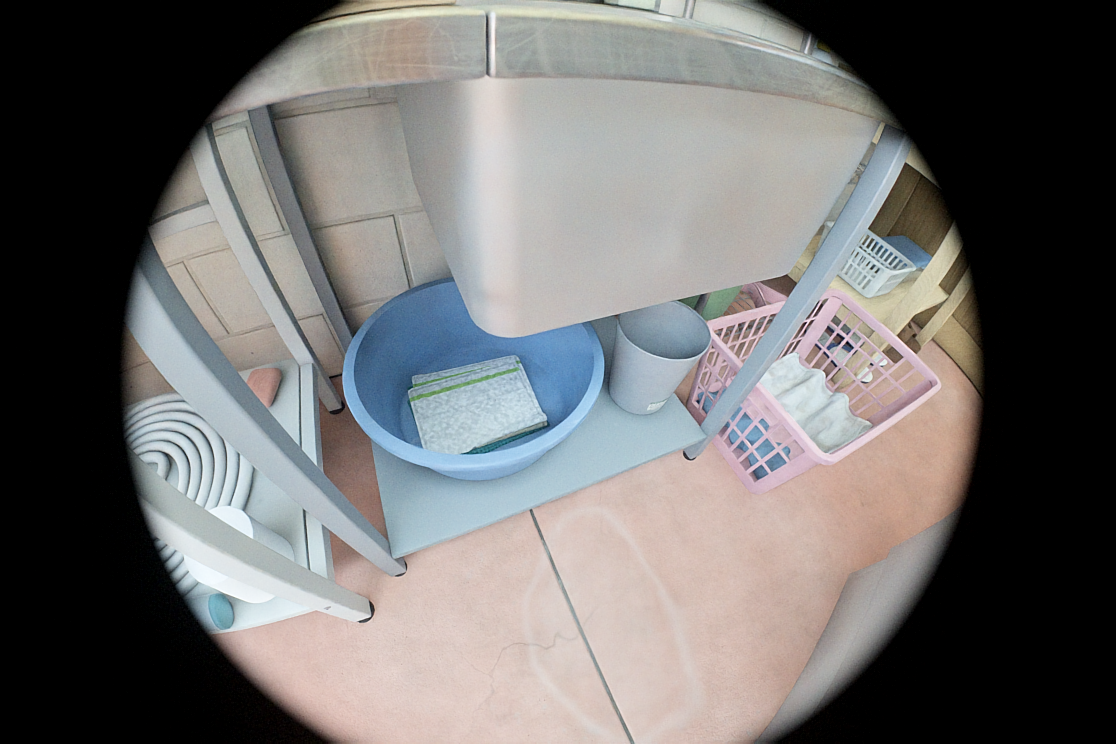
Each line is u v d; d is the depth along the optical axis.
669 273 0.372
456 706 0.529
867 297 0.984
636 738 0.514
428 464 0.500
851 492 0.823
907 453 0.905
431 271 0.827
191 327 0.200
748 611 0.650
